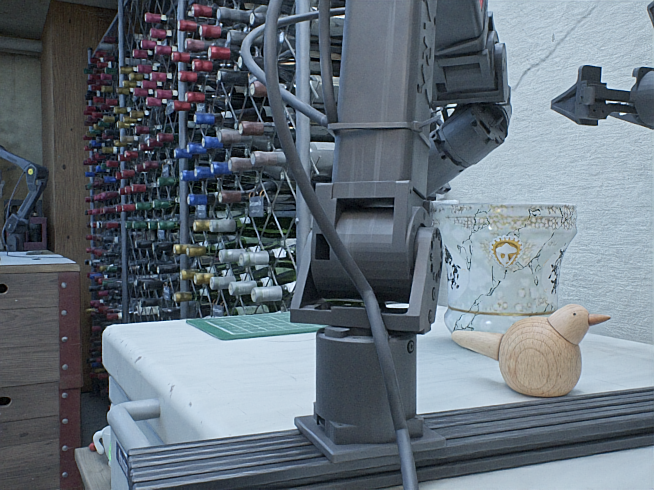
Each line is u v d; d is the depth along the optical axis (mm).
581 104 652
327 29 396
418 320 350
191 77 1789
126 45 2826
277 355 719
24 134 4403
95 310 3637
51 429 2318
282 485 339
